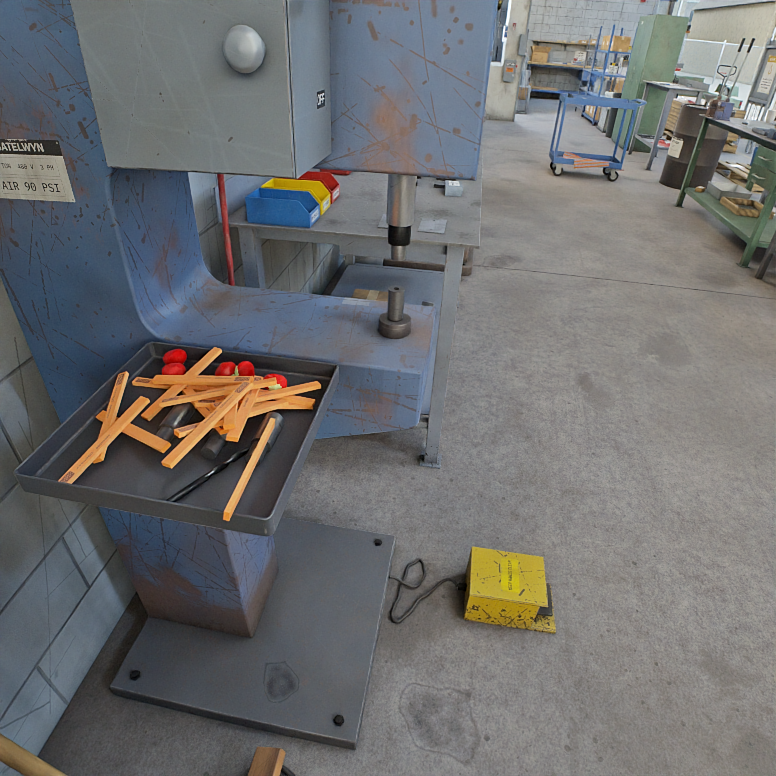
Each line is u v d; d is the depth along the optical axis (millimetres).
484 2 479
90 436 626
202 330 816
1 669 974
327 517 1711
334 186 1720
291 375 750
